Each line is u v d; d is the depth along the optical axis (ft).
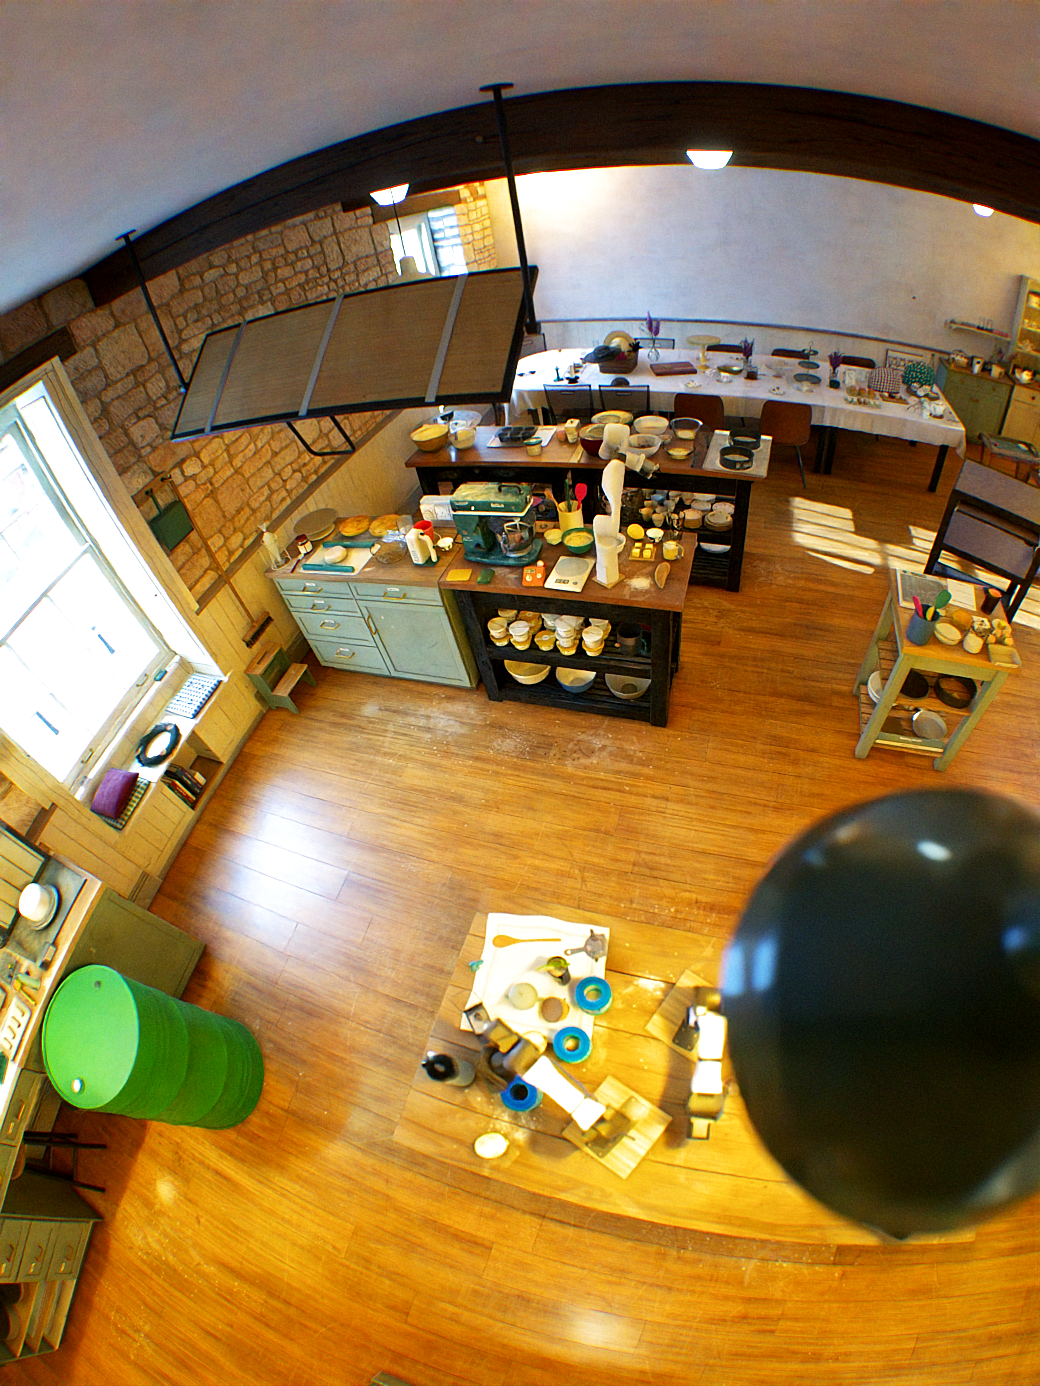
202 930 8.916
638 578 8.571
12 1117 4.336
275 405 5.602
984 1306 3.693
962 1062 0.845
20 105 0.601
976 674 7.423
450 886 9.119
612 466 7.590
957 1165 0.797
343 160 4.179
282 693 11.475
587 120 3.576
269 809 10.446
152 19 0.559
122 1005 5.324
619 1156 4.363
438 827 9.840
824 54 1.735
